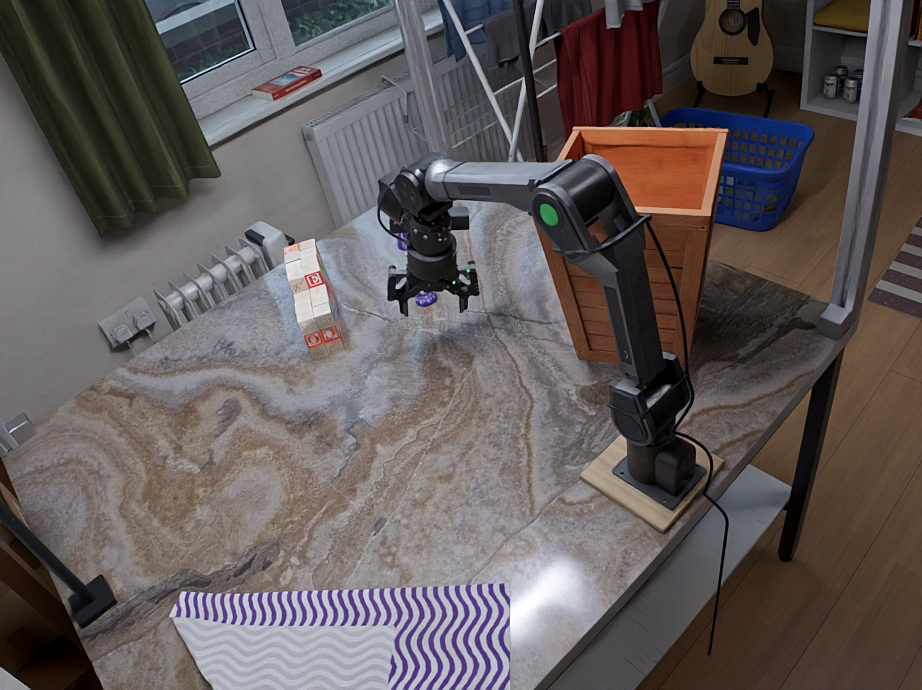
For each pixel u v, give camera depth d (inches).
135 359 54.31
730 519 55.43
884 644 53.31
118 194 66.75
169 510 41.69
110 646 35.09
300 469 42.30
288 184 87.96
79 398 51.93
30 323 71.71
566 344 46.17
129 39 63.69
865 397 72.58
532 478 38.58
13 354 71.52
